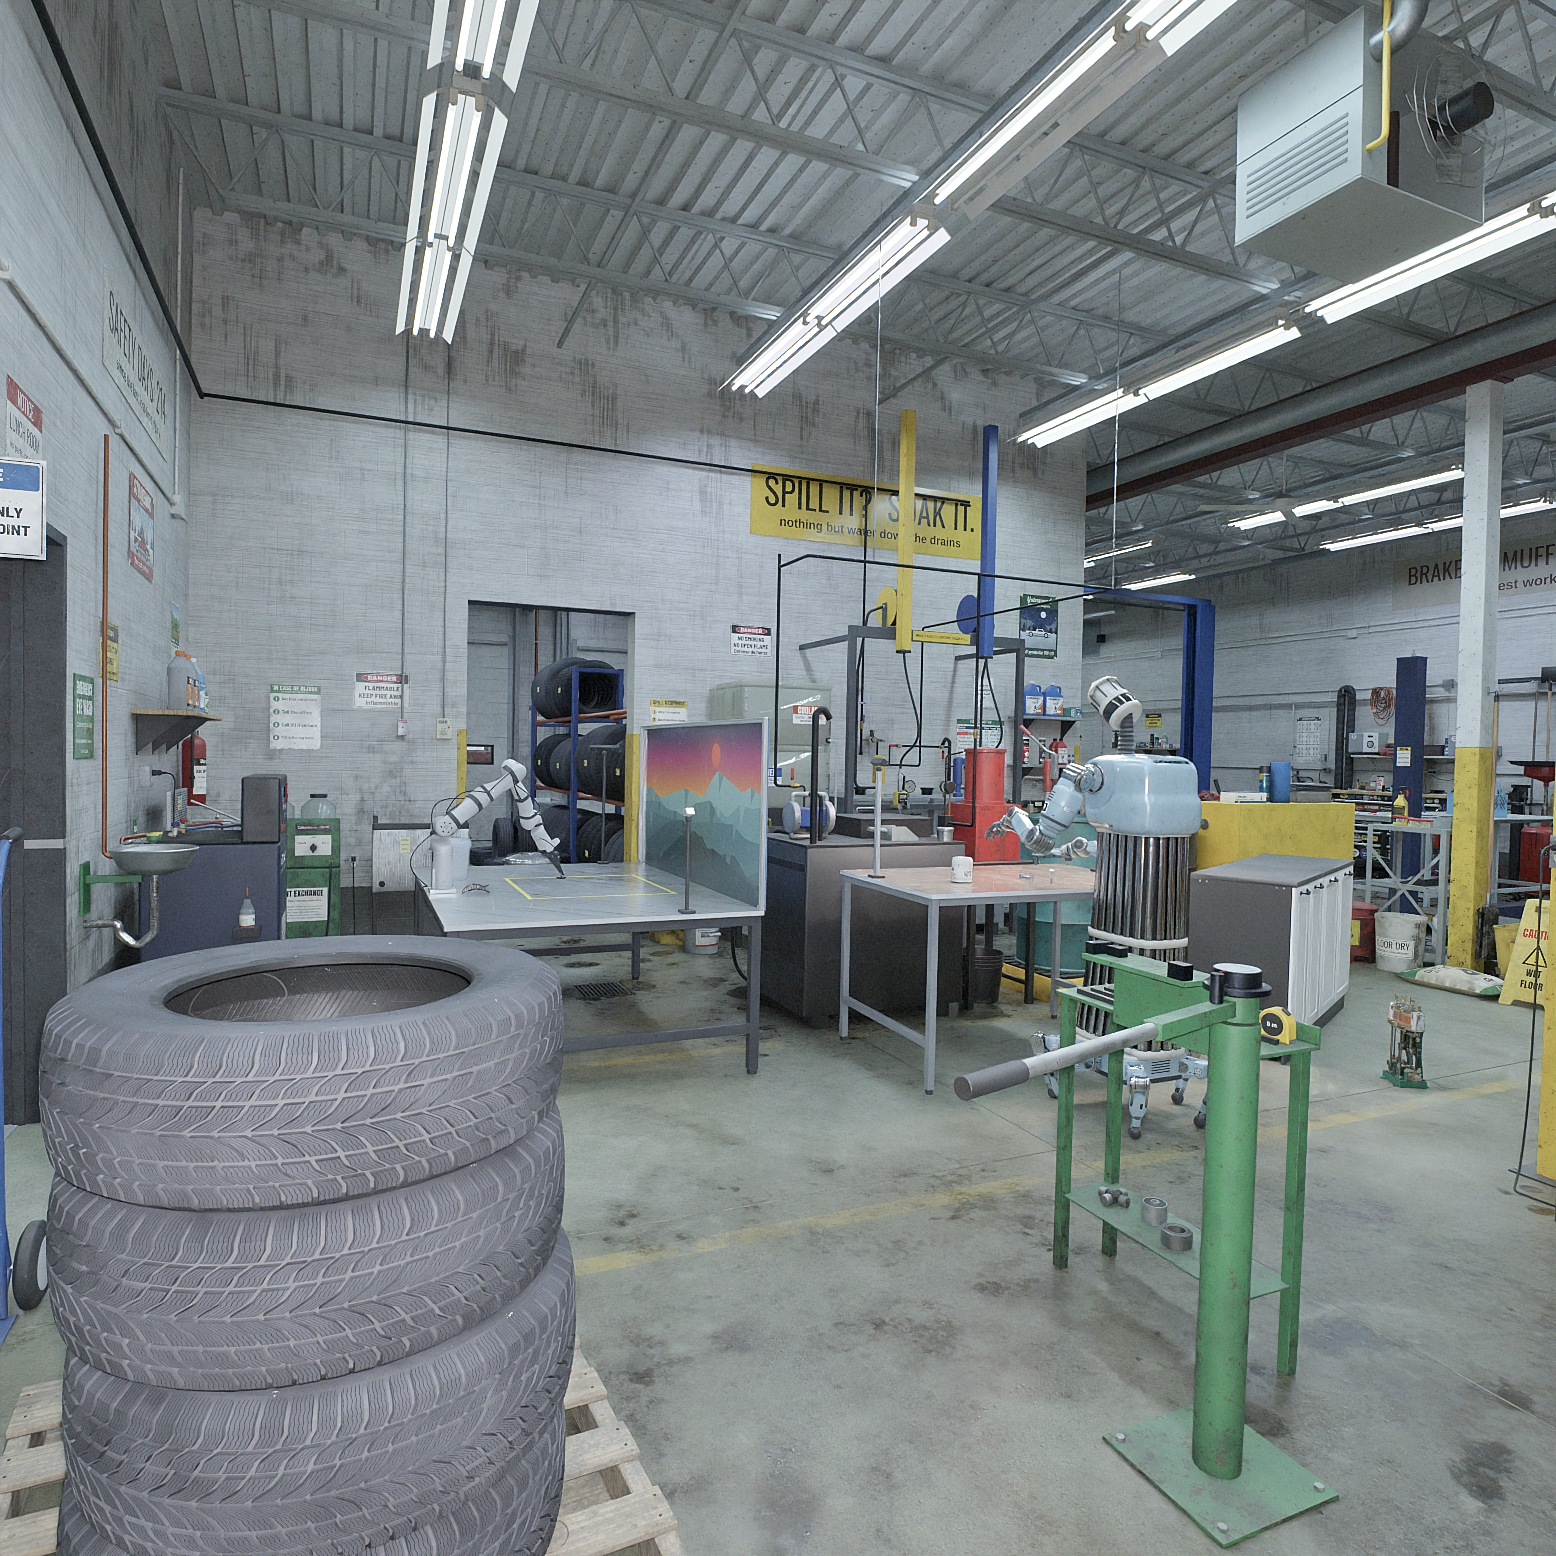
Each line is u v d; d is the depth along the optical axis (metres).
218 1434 1.139
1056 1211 2.597
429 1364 1.251
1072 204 5.824
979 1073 1.356
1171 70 4.598
